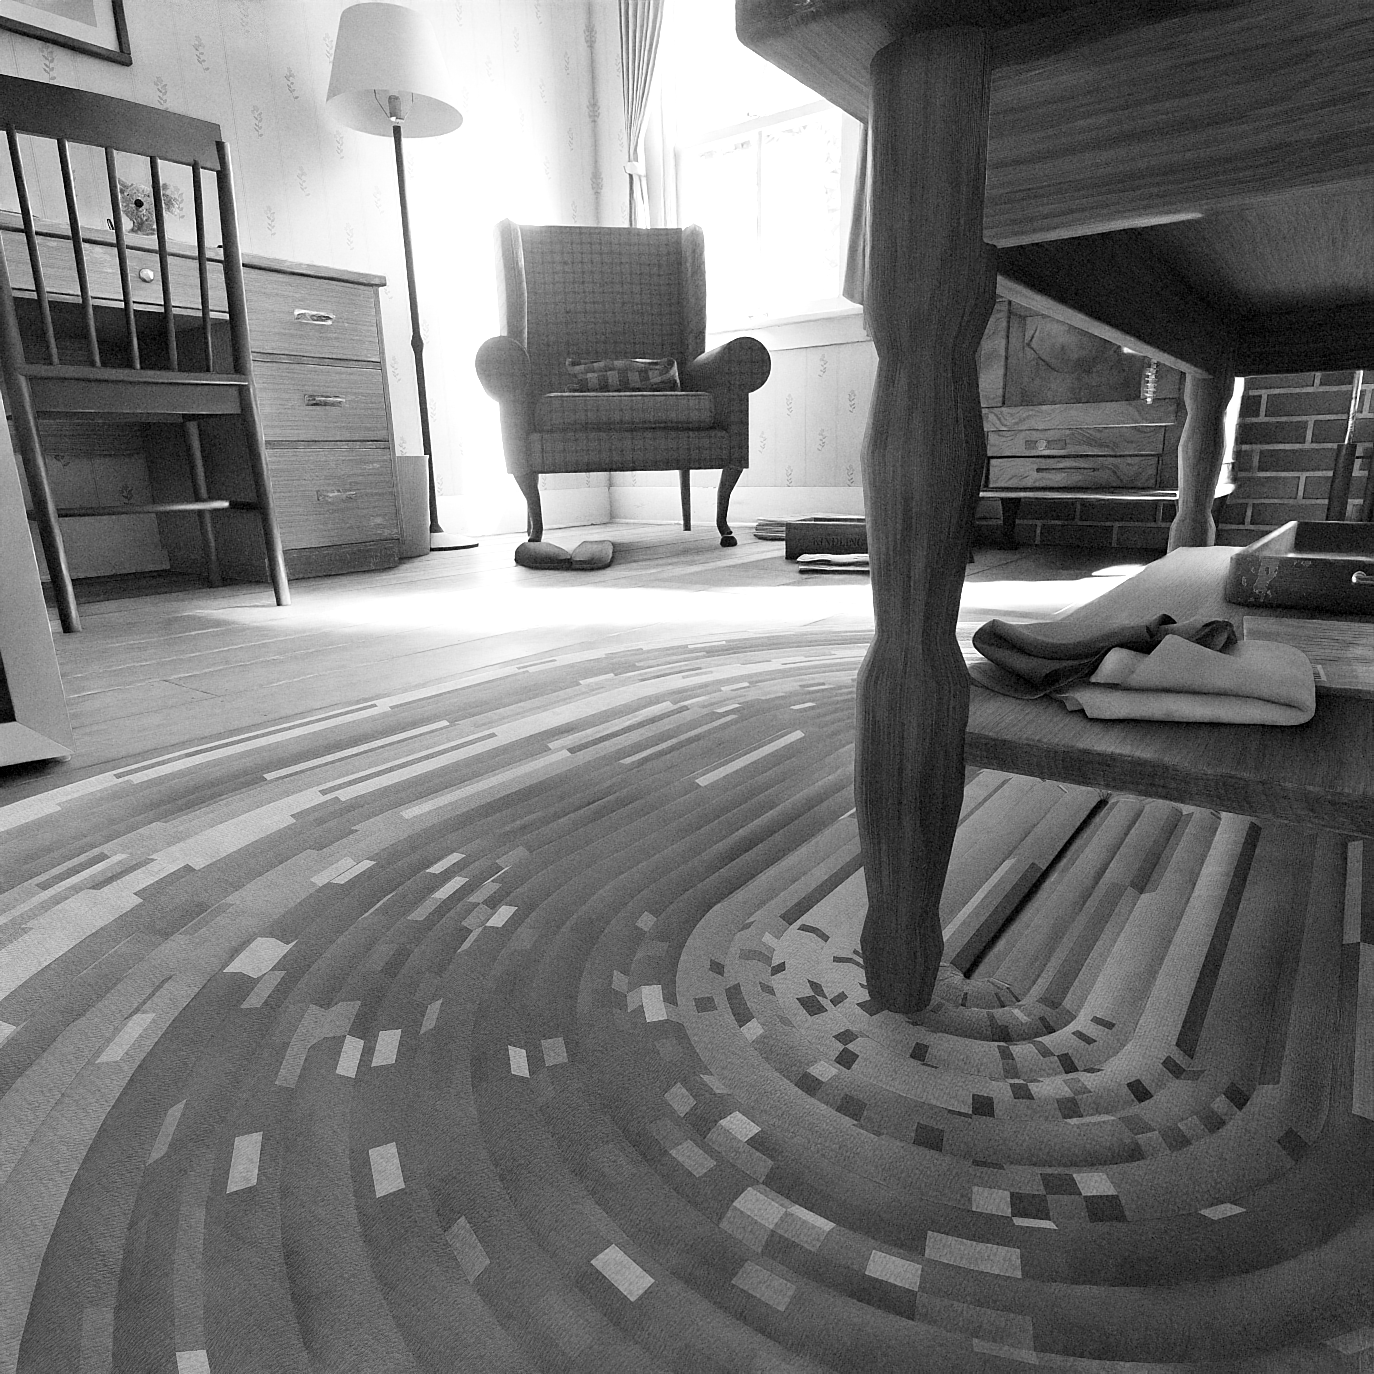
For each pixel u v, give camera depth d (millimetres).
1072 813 679
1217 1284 299
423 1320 290
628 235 3123
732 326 3401
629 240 3126
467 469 3371
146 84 2364
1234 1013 436
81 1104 391
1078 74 316
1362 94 274
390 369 3054
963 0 307
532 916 547
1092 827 663
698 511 3739
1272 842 623
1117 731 397
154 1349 281
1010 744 394
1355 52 273
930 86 331
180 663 1312
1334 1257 305
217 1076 408
